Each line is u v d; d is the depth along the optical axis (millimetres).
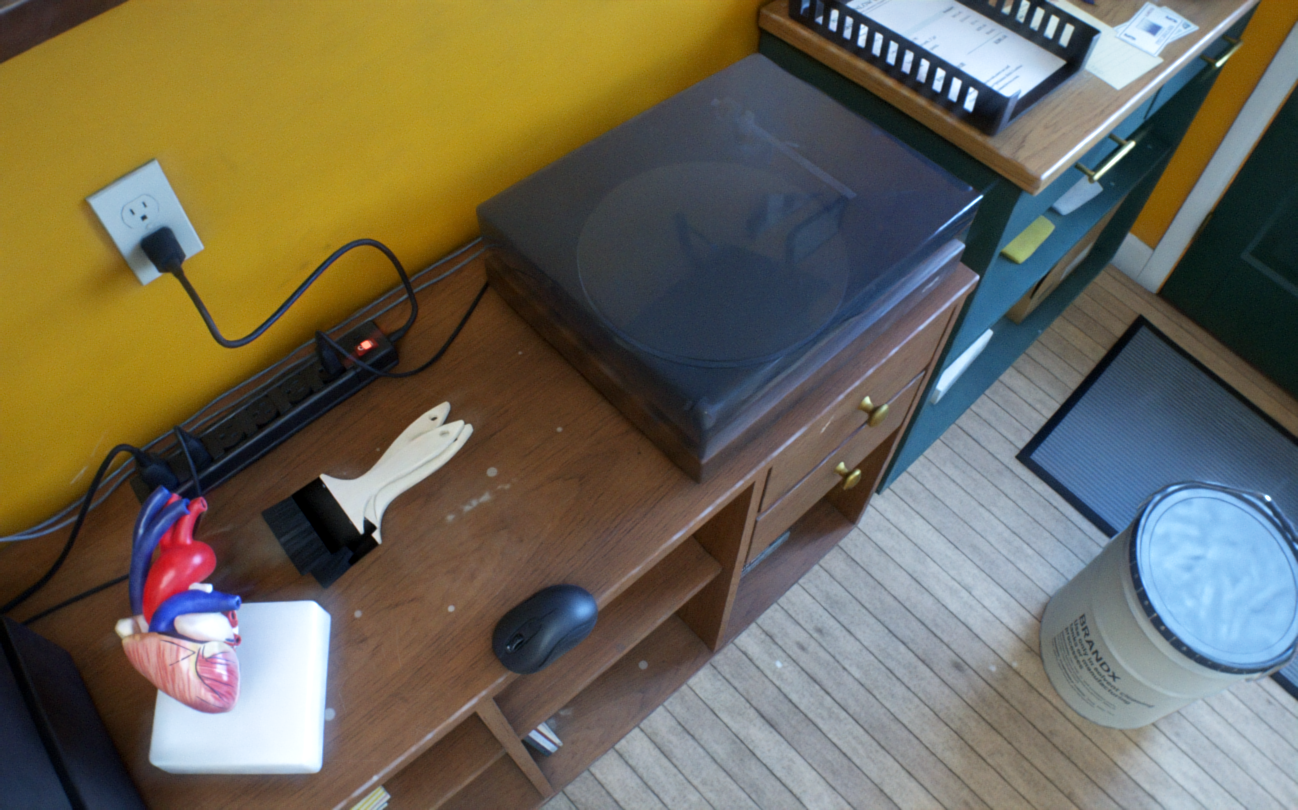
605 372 852
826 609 1601
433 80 844
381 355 900
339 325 961
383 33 764
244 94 705
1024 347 1818
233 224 787
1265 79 1512
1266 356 1865
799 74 1152
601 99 1041
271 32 683
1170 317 1998
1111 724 1435
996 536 1678
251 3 652
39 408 747
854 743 1460
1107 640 1302
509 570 801
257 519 829
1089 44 999
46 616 766
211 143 713
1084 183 1580
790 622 1588
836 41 1062
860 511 1529
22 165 598
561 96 989
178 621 587
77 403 778
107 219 678
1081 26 1018
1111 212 1780
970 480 1750
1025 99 1006
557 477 856
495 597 787
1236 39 1432
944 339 1106
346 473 859
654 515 833
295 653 717
